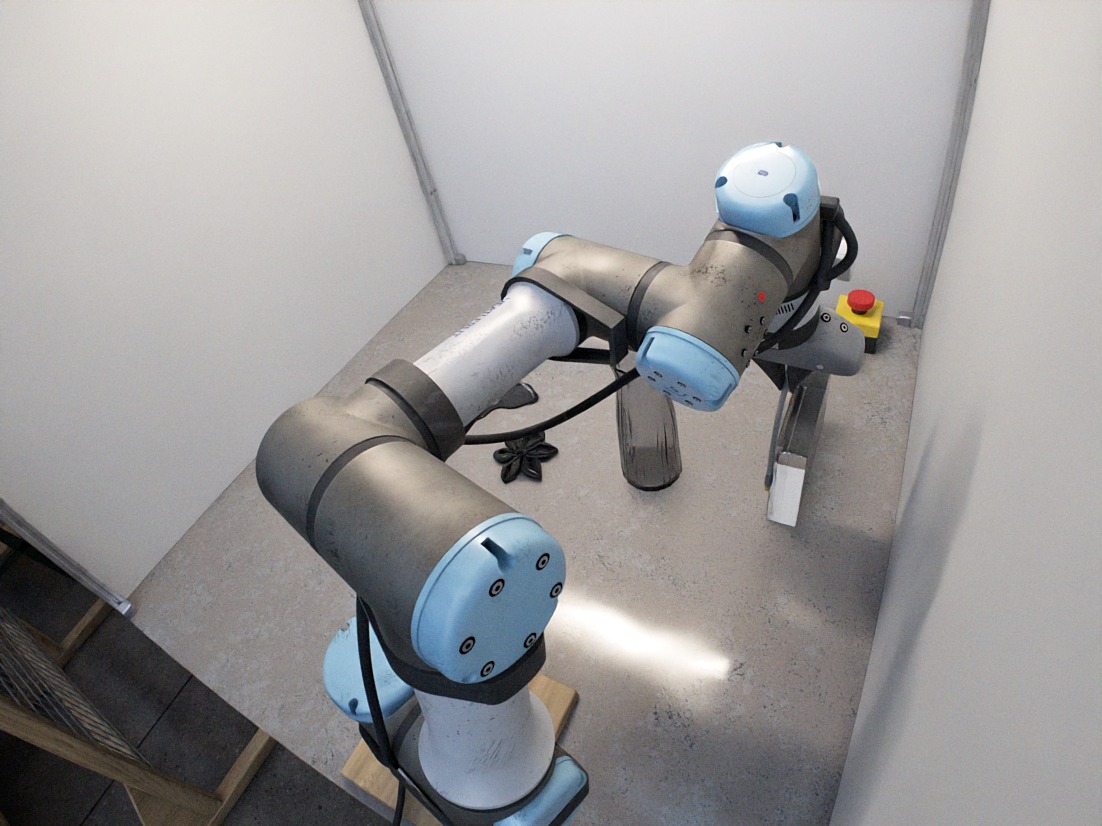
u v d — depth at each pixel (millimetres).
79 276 668
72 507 715
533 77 920
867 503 705
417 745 402
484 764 332
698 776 534
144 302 753
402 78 1030
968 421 378
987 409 327
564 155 1002
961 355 463
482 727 307
